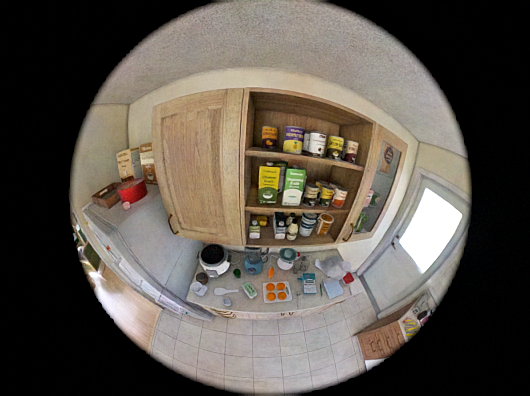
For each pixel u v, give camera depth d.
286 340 0.750
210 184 0.474
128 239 0.252
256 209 0.550
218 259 0.920
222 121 0.368
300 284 0.822
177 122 0.344
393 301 0.671
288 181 0.530
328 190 0.561
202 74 0.456
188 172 0.443
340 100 0.578
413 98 0.204
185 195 0.489
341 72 0.377
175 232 0.592
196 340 0.543
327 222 0.675
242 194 0.500
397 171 0.478
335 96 0.568
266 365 0.406
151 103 0.464
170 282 0.468
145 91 0.371
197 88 0.502
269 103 0.464
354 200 0.547
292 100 0.392
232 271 0.888
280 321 1.012
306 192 0.578
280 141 0.693
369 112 0.595
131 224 0.283
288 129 0.446
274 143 0.541
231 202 0.514
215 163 0.441
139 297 0.650
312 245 0.671
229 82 0.515
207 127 0.372
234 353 0.522
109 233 0.159
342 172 0.662
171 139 0.371
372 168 0.468
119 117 0.337
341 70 0.358
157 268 0.396
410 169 0.807
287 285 0.807
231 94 0.324
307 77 0.515
